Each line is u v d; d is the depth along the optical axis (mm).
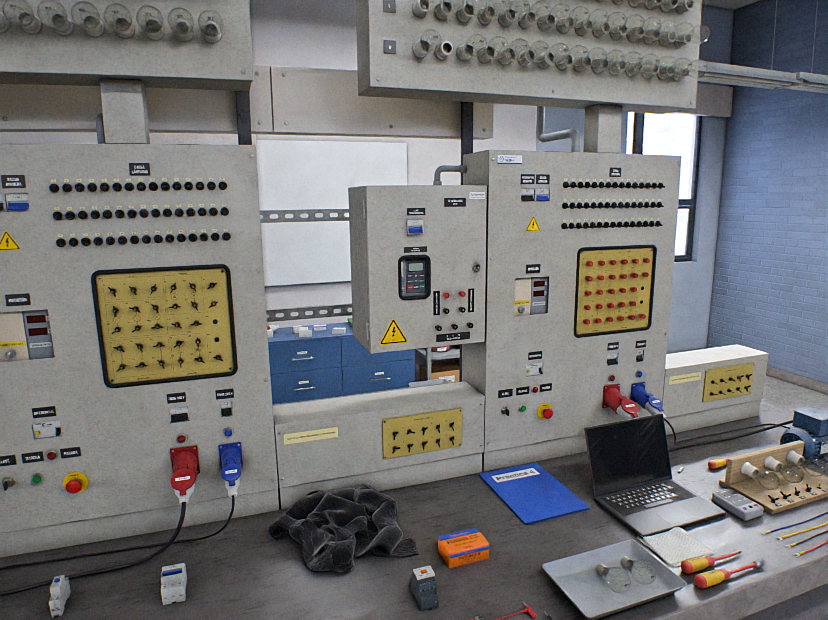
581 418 2004
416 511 1669
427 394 1862
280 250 4342
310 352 4046
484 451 1887
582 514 1636
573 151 1895
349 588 1331
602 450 1733
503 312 1810
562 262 1852
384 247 1633
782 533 1507
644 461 1777
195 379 1516
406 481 1812
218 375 1534
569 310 1898
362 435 1721
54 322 1374
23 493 1420
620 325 1990
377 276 1642
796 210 5019
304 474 1680
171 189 1411
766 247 5349
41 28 1207
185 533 1558
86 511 1483
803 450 1874
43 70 1227
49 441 1420
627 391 2055
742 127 5492
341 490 1653
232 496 1460
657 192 1934
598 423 2036
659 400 1987
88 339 1408
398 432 1757
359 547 1487
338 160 4364
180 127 1614
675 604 1252
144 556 1452
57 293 1365
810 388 5003
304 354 4033
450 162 4729
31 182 1301
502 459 1926
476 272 1750
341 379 4165
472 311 1770
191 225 1443
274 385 4000
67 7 1219
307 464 1677
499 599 1287
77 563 1417
